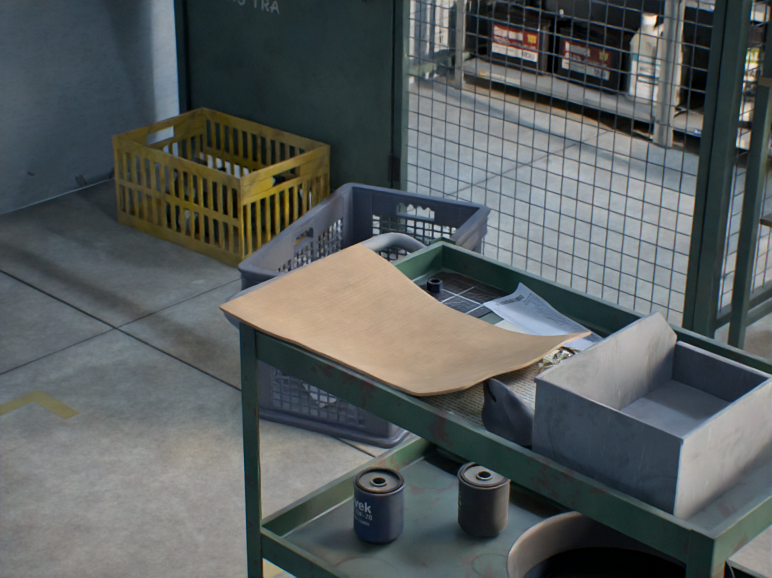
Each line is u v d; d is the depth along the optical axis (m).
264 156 4.652
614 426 1.730
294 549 2.175
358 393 1.967
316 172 4.355
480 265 2.308
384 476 2.258
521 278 2.259
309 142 4.406
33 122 4.569
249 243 4.220
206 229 4.380
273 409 3.484
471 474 2.265
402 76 4.134
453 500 2.366
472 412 1.957
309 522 2.307
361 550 2.242
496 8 5.643
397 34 4.097
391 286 2.233
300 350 2.024
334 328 2.120
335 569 2.133
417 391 1.918
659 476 1.707
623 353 1.921
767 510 1.720
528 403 1.980
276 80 4.508
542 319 2.203
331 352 2.041
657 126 5.158
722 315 3.740
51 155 4.654
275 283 2.179
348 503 2.355
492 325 2.173
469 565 2.211
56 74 4.579
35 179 4.637
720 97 3.462
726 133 3.480
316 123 4.445
